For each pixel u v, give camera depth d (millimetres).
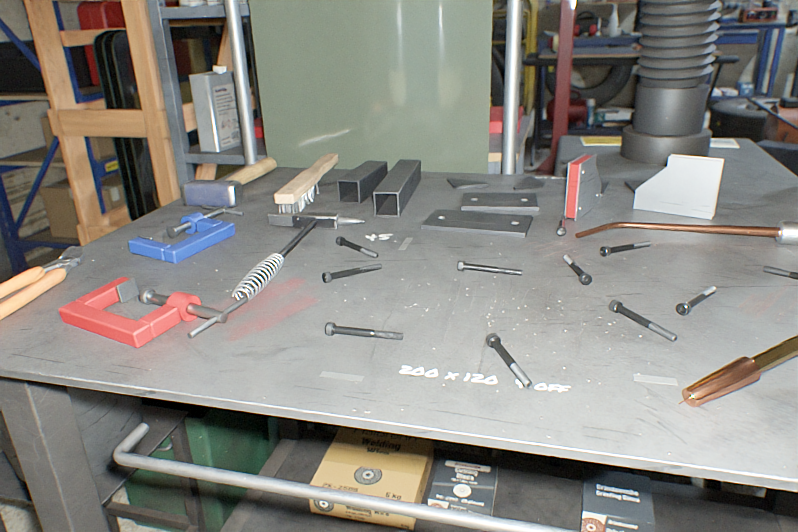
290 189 960
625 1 6502
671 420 463
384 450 1279
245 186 1141
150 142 2309
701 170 864
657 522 1156
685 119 1315
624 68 6874
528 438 449
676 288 674
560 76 4216
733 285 676
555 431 456
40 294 712
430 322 621
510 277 717
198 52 3236
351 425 483
